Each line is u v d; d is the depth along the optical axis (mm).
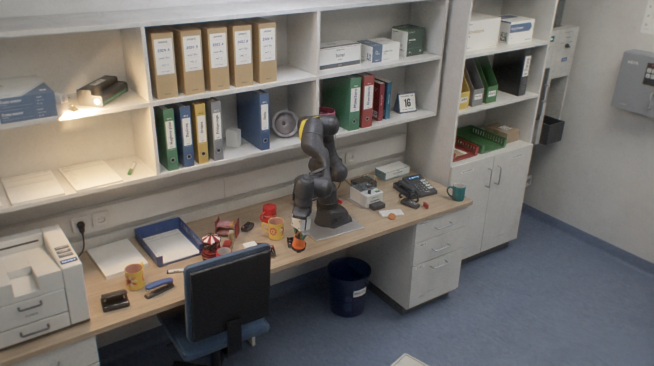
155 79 2814
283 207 3693
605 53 4366
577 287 4303
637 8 4124
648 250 4431
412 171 4218
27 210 2995
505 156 4244
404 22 3899
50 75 2831
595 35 4398
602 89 4441
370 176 4048
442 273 3937
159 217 3411
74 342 2602
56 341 2569
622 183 4474
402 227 3532
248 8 3046
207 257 3093
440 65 3781
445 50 3793
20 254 2724
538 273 4451
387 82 3672
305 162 3794
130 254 3144
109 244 3231
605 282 4369
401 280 3865
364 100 3548
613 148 4470
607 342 3783
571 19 4523
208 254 3096
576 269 4512
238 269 2788
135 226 3332
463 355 3636
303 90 3430
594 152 4601
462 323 3907
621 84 4195
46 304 2532
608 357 3661
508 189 4408
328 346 3681
